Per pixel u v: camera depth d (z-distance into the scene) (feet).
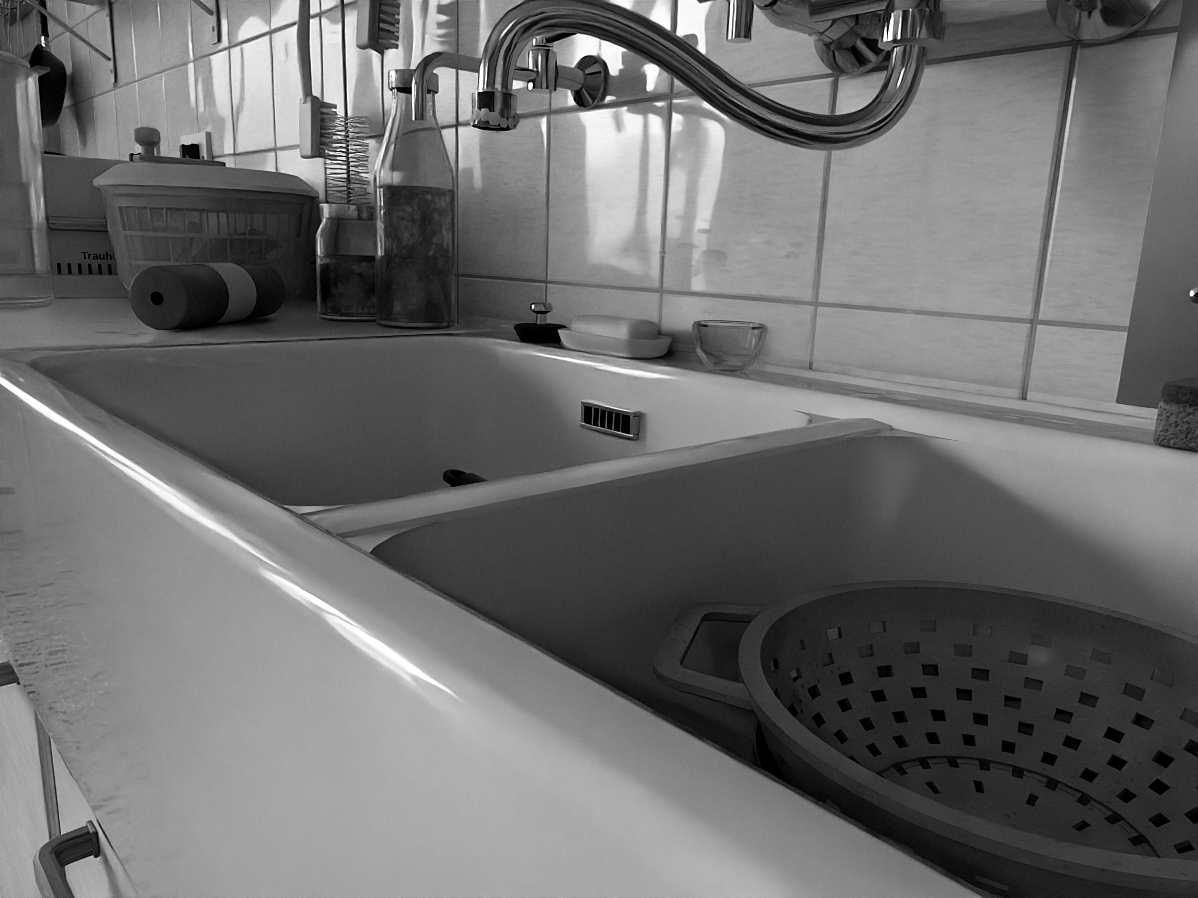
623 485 1.247
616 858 0.461
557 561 1.171
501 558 1.109
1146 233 1.540
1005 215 1.718
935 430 1.654
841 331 2.015
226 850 0.968
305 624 0.725
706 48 2.197
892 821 0.857
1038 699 1.326
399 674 0.619
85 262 3.893
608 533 1.228
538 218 2.754
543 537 1.151
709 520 1.368
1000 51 1.692
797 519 1.522
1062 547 1.499
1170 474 1.378
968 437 1.609
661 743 0.508
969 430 1.607
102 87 5.898
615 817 0.464
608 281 2.559
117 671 1.241
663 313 2.417
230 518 0.885
